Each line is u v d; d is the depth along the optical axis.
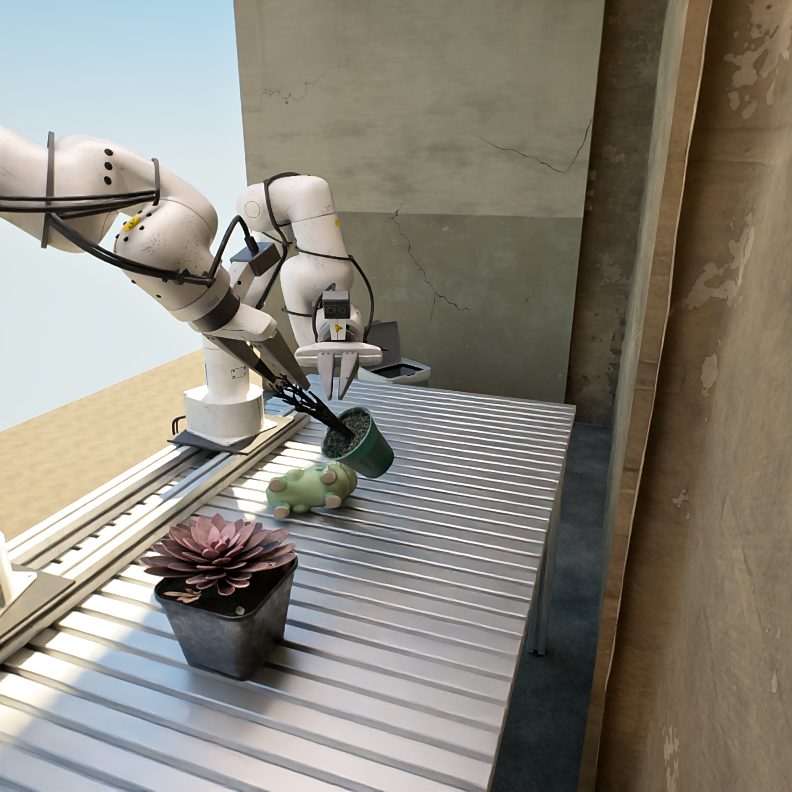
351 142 3.078
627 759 1.058
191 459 1.167
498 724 0.627
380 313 3.325
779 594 0.448
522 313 3.069
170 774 0.574
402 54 2.865
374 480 1.127
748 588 0.537
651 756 0.956
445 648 0.727
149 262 0.602
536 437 1.304
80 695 0.671
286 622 0.777
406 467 1.177
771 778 0.411
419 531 0.963
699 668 0.685
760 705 0.454
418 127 2.947
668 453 0.867
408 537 0.947
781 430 0.509
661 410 0.851
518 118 2.789
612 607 0.978
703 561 0.738
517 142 2.823
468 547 0.922
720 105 0.724
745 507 0.573
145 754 0.604
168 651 0.721
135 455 2.904
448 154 2.941
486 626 0.763
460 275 3.111
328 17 2.922
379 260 3.230
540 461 1.196
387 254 3.204
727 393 0.720
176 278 0.609
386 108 2.968
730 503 0.643
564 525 2.327
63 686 0.677
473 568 0.874
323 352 0.996
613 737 1.053
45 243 0.586
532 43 2.674
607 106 2.757
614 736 1.051
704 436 0.827
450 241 3.073
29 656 0.712
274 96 3.133
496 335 3.150
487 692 0.666
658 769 0.887
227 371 1.145
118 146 0.621
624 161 2.807
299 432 1.324
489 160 2.888
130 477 1.052
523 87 2.741
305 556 0.899
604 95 2.747
